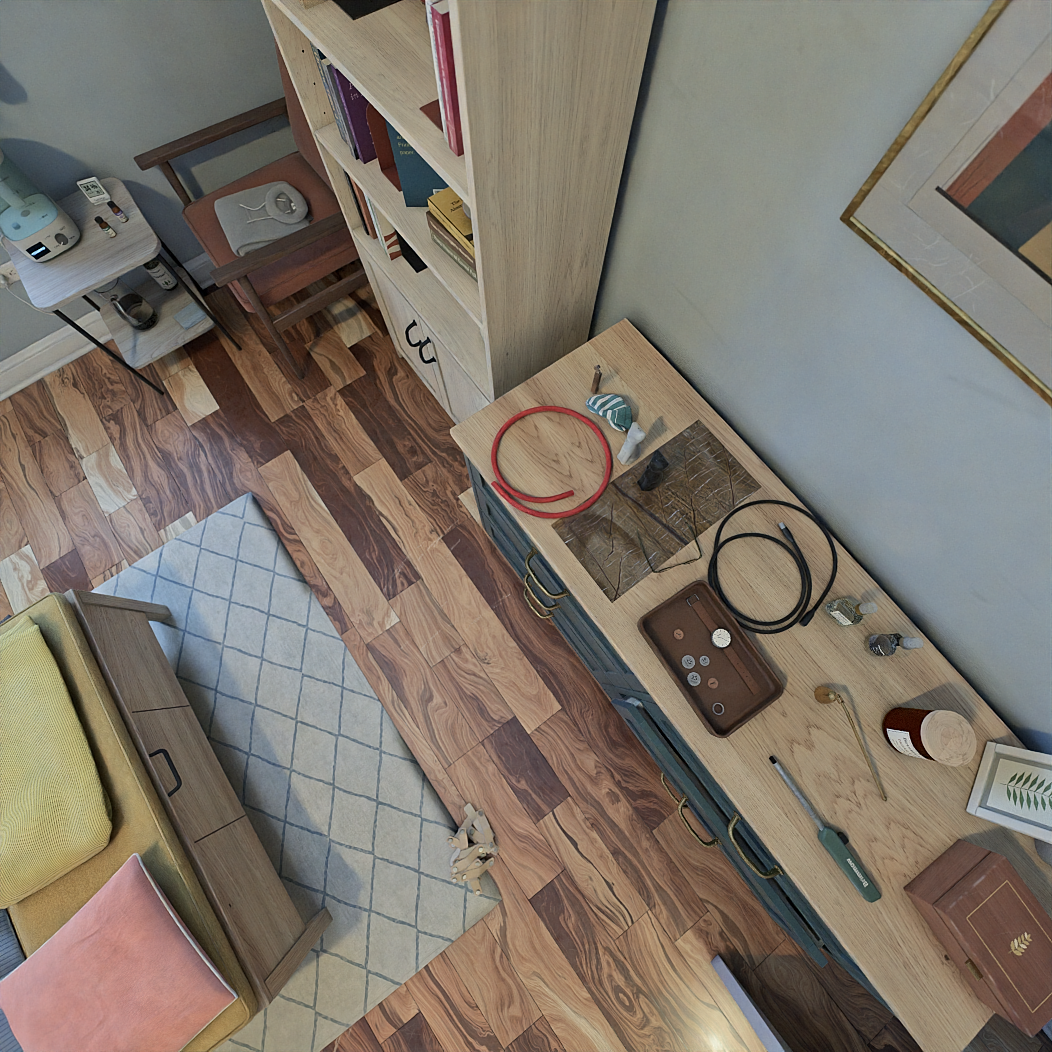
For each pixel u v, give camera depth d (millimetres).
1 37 1256
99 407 1977
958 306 551
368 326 2099
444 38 592
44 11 1268
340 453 1922
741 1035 1382
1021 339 518
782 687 830
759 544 934
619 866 1512
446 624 1730
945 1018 712
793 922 963
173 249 1974
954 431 656
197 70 1573
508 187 715
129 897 1005
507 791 1574
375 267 1461
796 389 845
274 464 1906
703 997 1411
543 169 727
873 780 812
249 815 1543
